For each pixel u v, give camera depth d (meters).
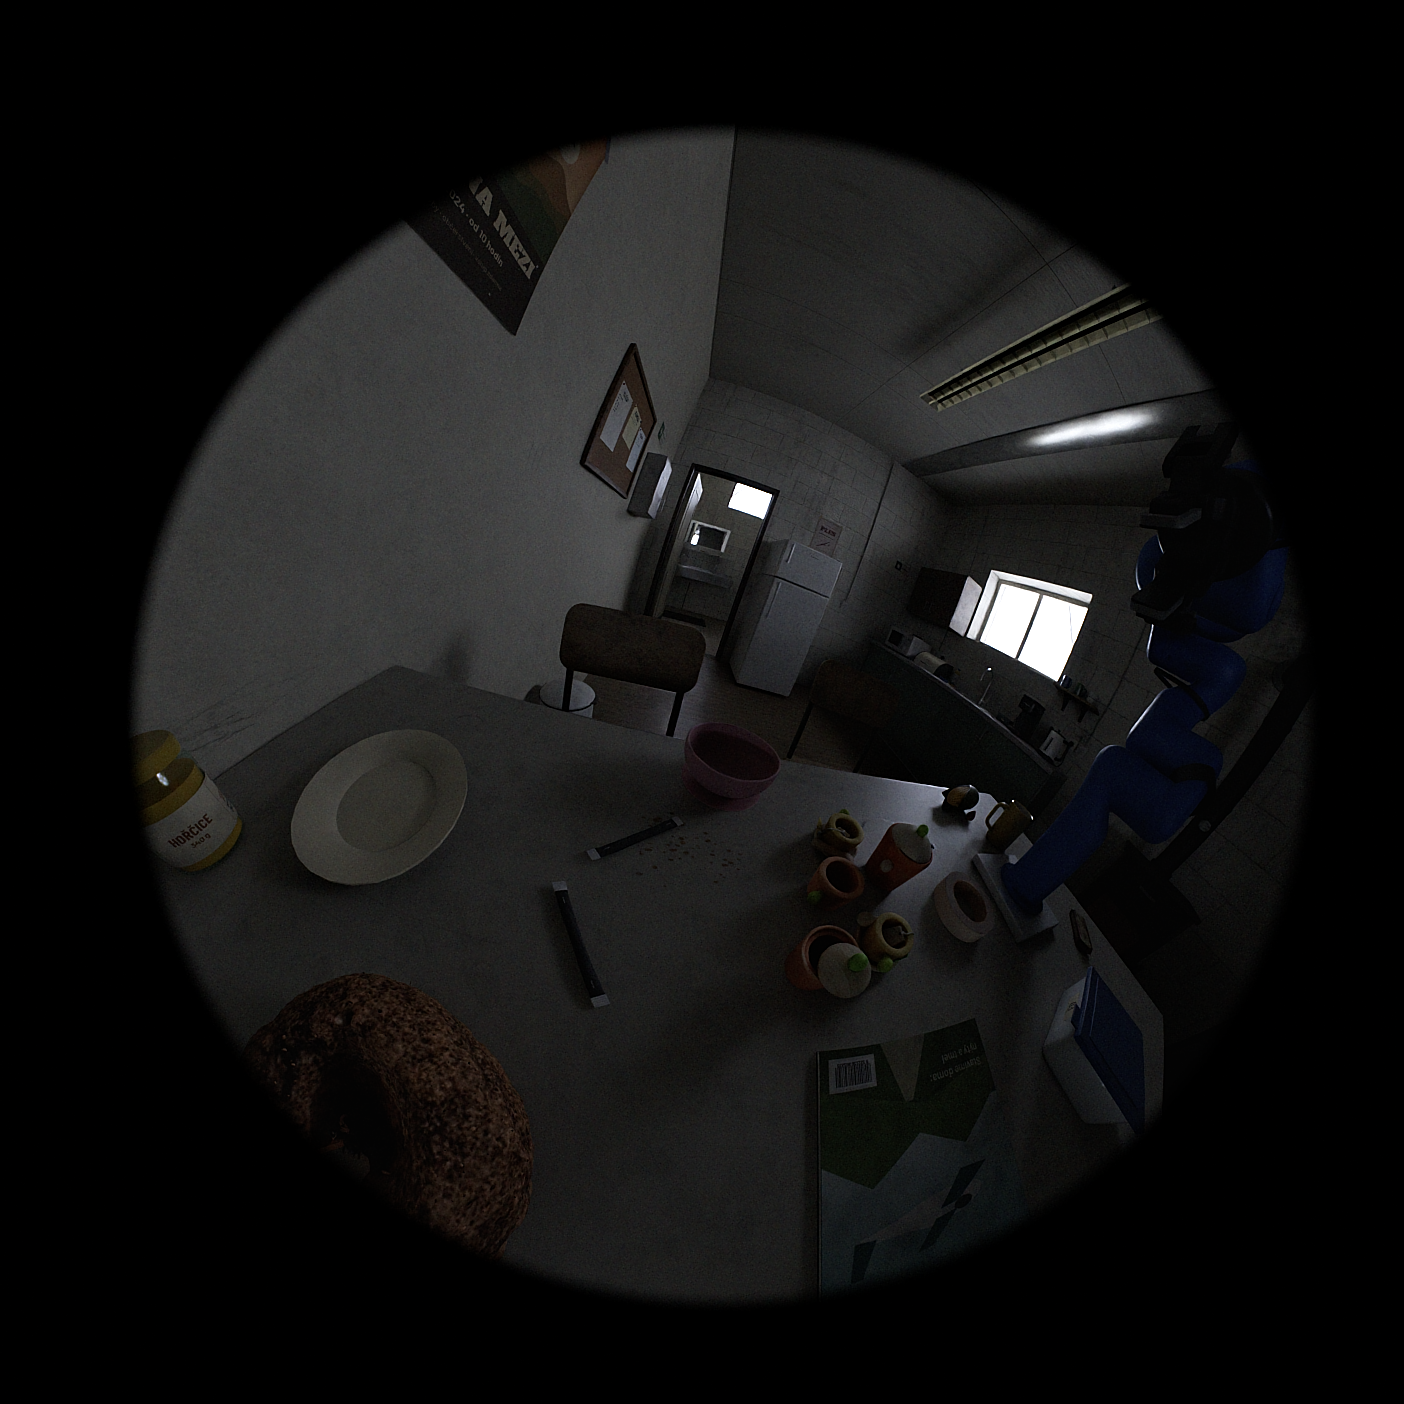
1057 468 0.807
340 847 0.095
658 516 2.506
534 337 0.210
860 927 0.231
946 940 0.228
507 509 0.521
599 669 0.694
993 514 1.873
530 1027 0.093
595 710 1.754
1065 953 0.179
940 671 2.465
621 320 0.357
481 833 0.204
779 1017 0.149
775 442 2.152
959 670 2.382
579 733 0.389
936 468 1.899
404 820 0.159
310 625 0.133
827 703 1.008
